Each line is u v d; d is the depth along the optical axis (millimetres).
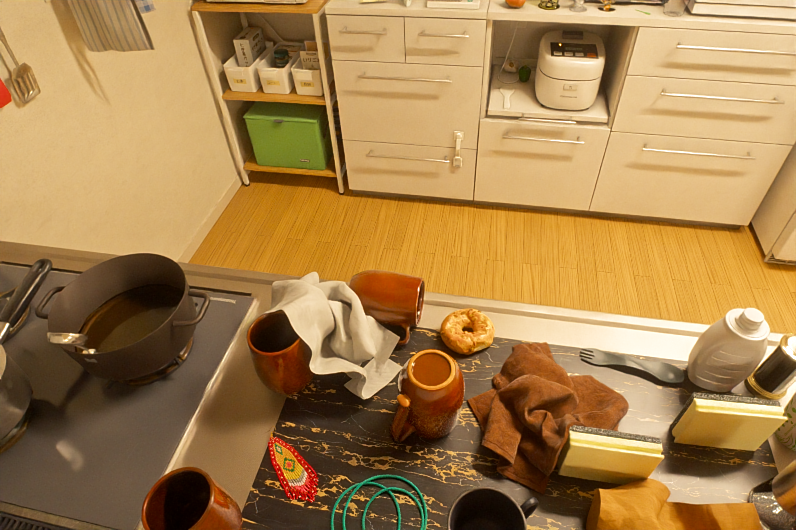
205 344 849
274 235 2348
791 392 759
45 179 1478
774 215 2061
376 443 725
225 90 2400
